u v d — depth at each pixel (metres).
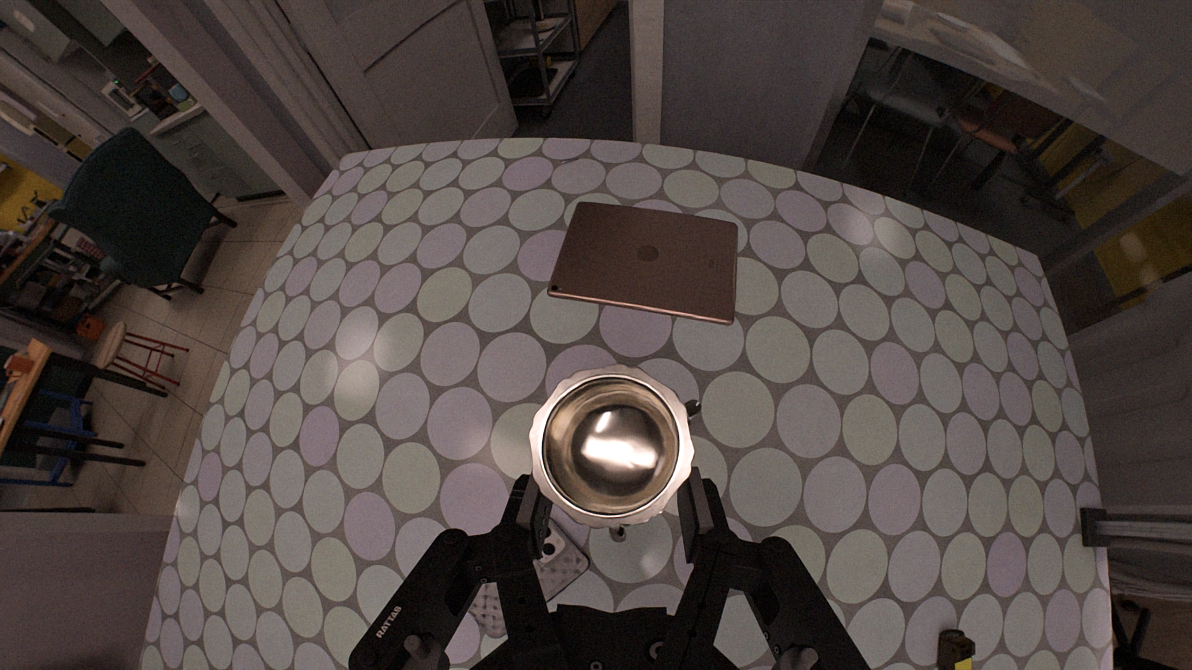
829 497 0.343
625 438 0.170
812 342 0.414
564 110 1.887
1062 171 1.250
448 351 0.447
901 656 0.255
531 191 0.542
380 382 0.439
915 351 0.395
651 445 0.166
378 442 0.407
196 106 1.114
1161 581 0.295
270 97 0.636
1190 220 0.670
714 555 0.101
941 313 0.411
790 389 0.395
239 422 0.433
